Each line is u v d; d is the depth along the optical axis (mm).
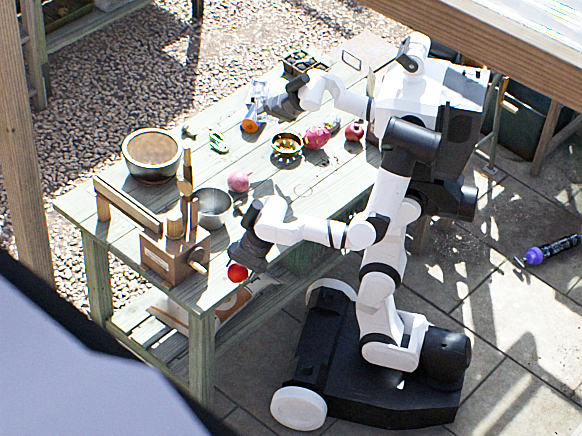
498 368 4152
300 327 3870
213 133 3588
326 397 3725
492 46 1634
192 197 3056
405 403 3748
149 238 3080
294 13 5444
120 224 3262
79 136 4570
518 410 4037
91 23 4765
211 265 3221
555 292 4475
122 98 4786
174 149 3420
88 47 4965
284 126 3694
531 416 4030
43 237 3194
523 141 4928
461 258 4504
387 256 3410
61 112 4662
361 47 4166
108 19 4806
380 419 3774
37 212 3106
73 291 4014
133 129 4656
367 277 3436
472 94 2924
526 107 4779
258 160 3559
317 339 3833
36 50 4399
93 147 4545
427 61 3003
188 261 3088
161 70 4948
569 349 4279
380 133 2951
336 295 3958
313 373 3706
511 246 4611
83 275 4085
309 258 4010
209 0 5401
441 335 3733
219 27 5237
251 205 2857
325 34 5362
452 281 4408
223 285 3179
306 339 3824
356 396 3729
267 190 3474
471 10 1634
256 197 3444
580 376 4201
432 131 2814
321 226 2880
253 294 3784
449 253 4510
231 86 4972
